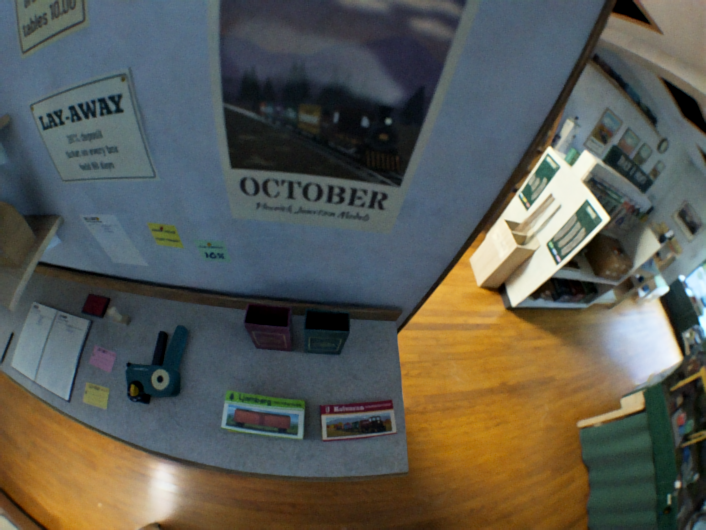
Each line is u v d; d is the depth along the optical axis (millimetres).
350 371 644
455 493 1116
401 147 338
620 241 1761
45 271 499
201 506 829
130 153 294
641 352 2065
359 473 491
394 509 1033
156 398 475
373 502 1047
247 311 514
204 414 493
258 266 560
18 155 200
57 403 338
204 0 158
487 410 1472
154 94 235
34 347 370
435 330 1783
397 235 492
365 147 338
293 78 254
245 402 475
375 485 1111
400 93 275
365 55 236
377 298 693
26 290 451
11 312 377
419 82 262
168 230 447
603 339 2057
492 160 353
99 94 201
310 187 391
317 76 255
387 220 455
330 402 585
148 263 535
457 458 1256
